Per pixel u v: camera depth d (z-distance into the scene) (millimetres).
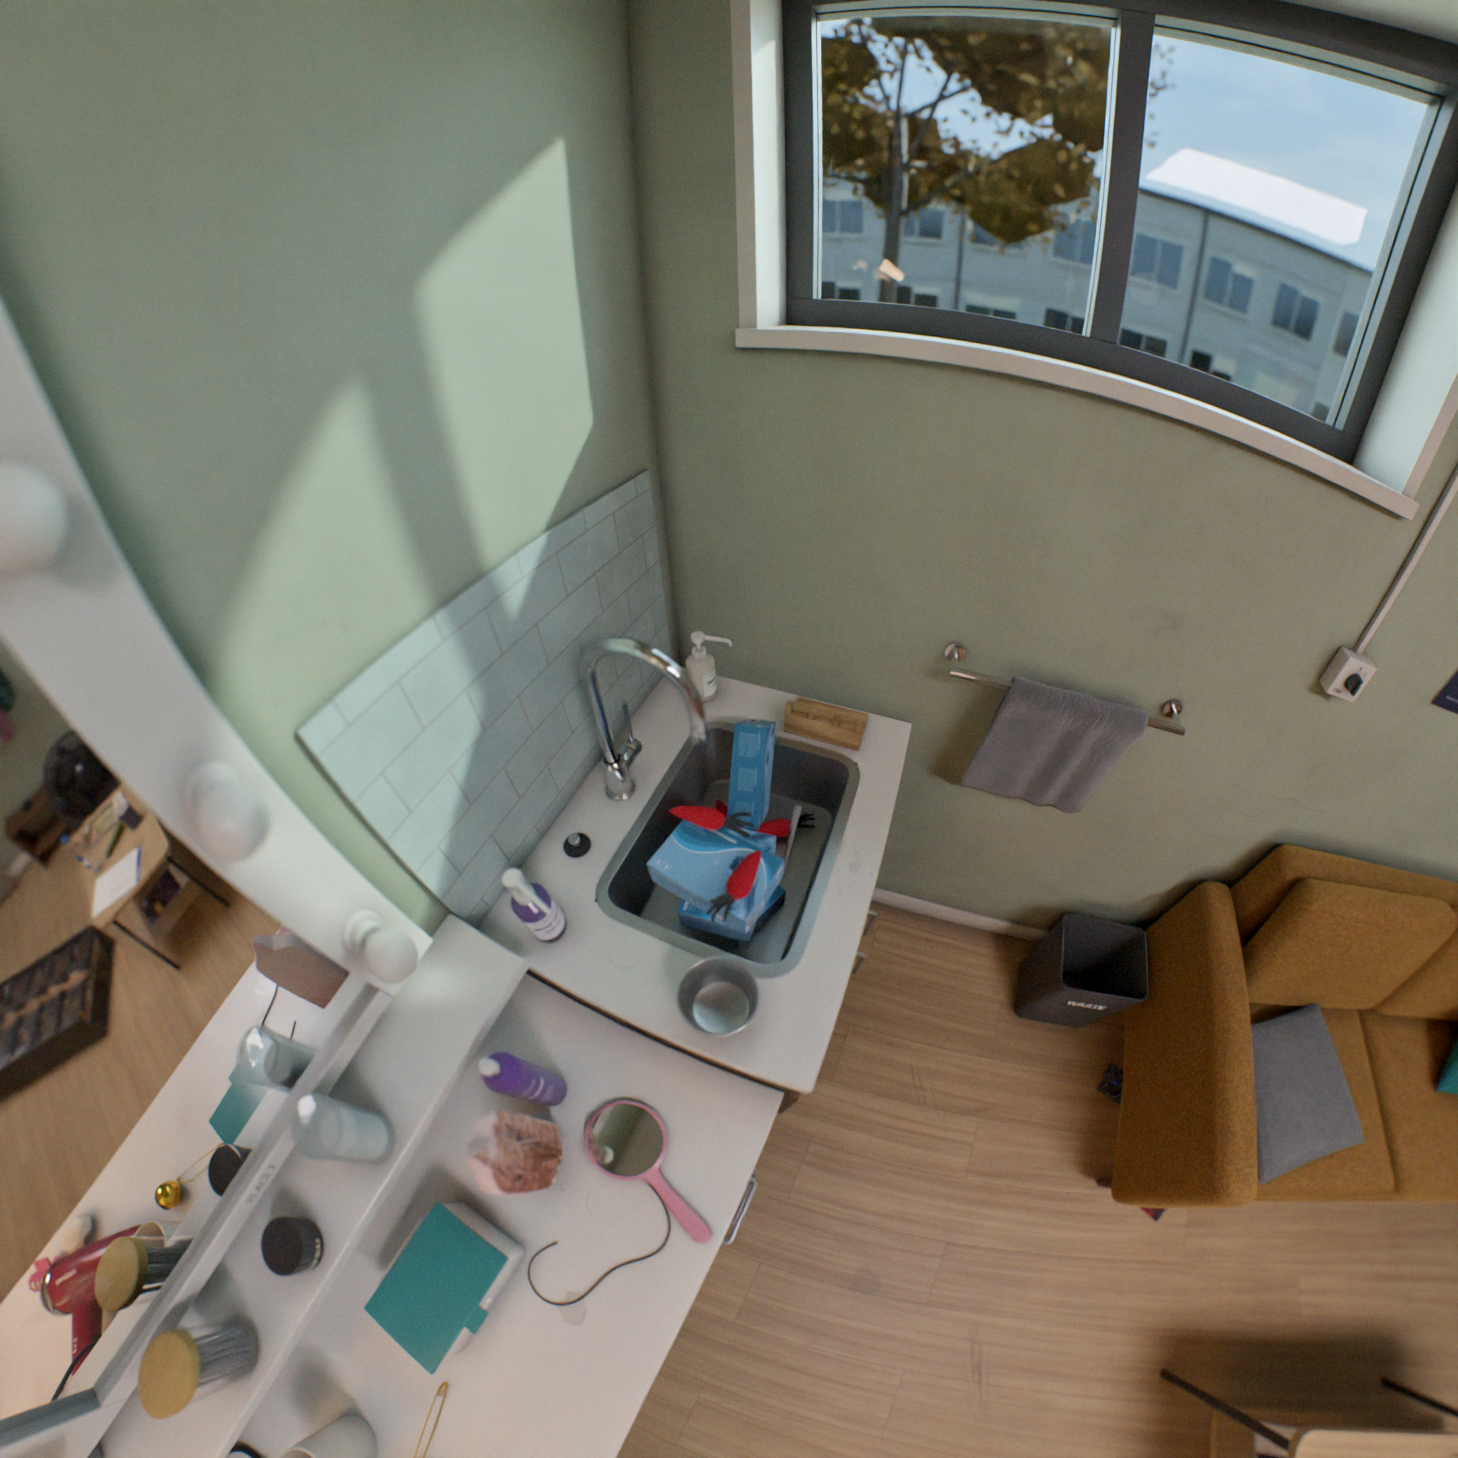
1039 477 660
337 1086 413
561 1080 564
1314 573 505
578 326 593
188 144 119
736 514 912
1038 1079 1069
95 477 164
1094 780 850
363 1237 347
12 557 92
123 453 178
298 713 382
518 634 660
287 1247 227
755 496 874
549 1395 237
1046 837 1114
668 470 902
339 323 305
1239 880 926
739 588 1016
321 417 328
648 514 899
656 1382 522
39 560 107
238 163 155
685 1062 610
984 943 1421
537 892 627
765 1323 648
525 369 538
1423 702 465
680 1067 604
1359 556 443
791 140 552
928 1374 503
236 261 196
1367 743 575
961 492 728
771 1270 759
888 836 1340
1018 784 935
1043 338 631
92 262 109
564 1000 675
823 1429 427
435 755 558
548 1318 317
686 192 560
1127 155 378
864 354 651
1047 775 889
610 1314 331
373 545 425
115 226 110
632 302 676
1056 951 1103
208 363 215
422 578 496
